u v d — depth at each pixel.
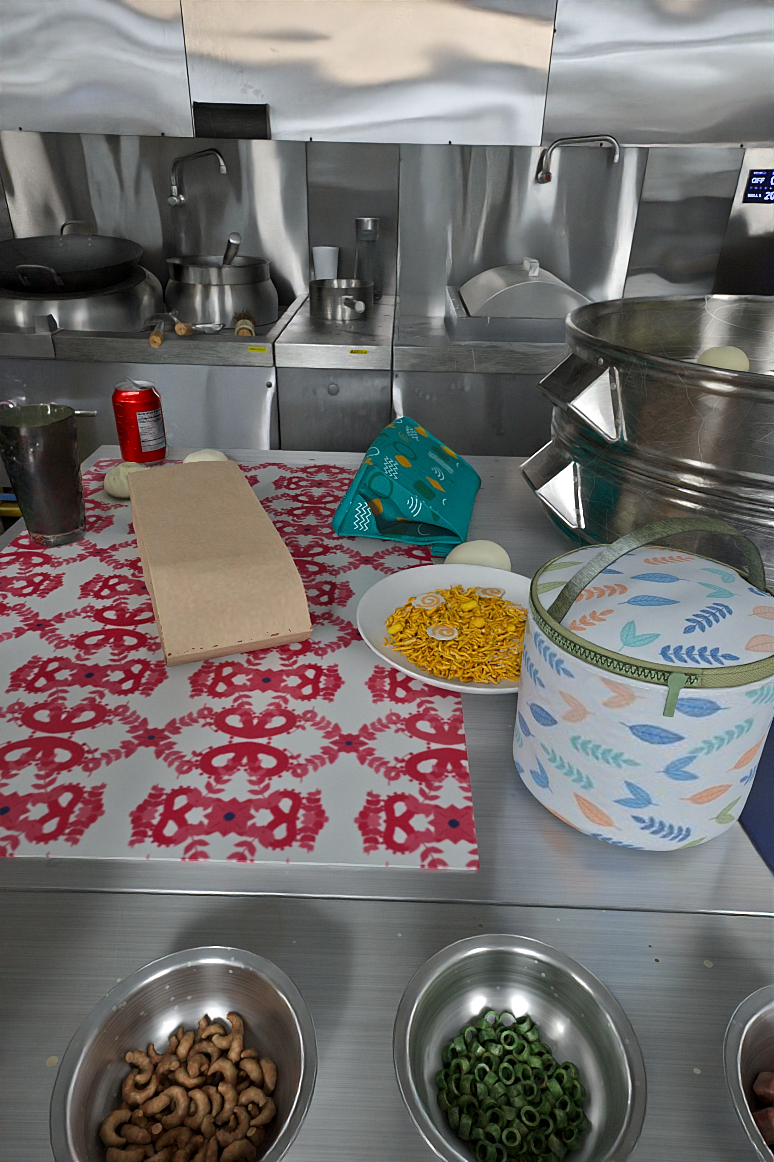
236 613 0.612
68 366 1.901
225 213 2.460
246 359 1.859
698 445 0.677
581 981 0.356
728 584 0.465
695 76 2.348
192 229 2.486
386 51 2.333
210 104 2.394
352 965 0.405
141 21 2.314
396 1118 0.341
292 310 2.258
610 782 0.445
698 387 0.658
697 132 2.420
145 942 0.415
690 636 0.414
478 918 0.431
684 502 0.704
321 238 2.490
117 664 0.639
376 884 0.450
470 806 0.504
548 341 1.971
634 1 2.262
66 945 0.413
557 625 0.434
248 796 0.508
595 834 0.468
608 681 0.414
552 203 2.423
